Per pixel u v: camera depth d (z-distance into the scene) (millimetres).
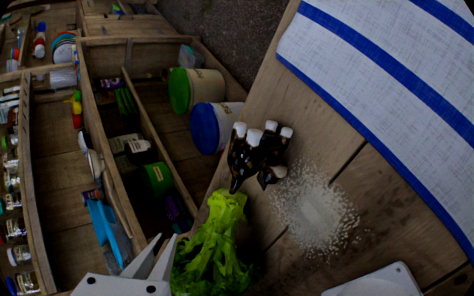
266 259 385
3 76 1213
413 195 198
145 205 1350
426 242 191
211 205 365
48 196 1165
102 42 1518
